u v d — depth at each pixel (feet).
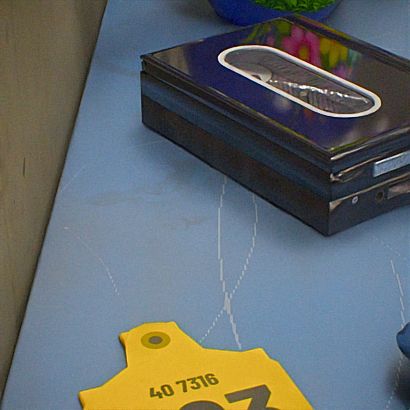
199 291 1.168
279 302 1.149
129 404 0.998
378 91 1.356
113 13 1.909
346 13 1.898
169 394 1.010
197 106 1.392
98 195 1.351
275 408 0.992
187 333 1.104
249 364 1.047
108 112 1.559
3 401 1.017
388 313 1.130
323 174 1.226
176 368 1.043
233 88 1.368
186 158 1.434
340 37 1.515
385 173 1.270
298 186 1.270
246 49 1.487
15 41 1.126
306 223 1.282
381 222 1.288
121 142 1.476
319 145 1.230
